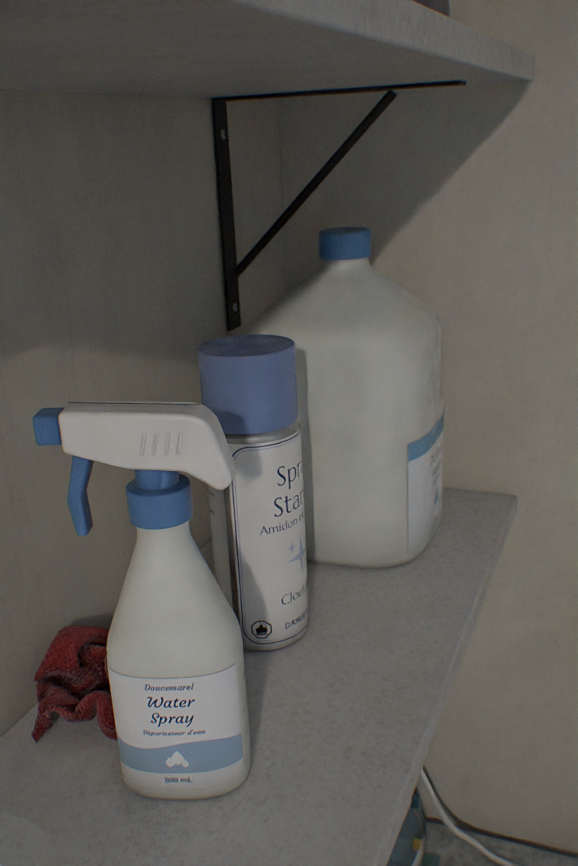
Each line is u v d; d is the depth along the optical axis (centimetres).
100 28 25.8
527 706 97.5
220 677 45.8
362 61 42.9
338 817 46.5
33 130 52.9
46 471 56.8
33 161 53.1
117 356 63.4
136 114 63.1
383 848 44.7
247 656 61.3
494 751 101.1
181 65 40.0
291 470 58.5
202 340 75.4
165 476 43.4
